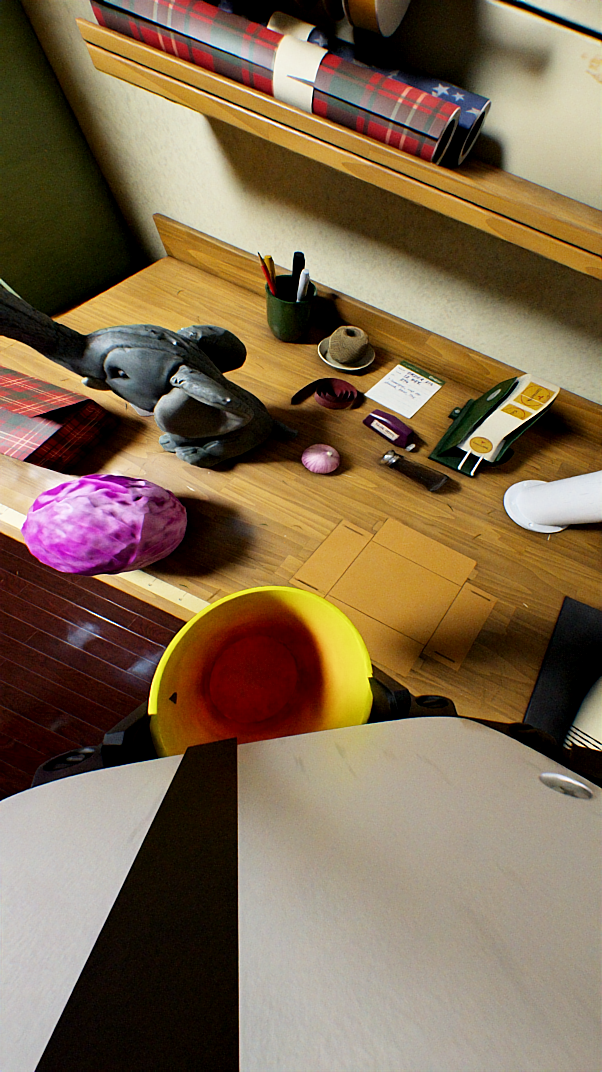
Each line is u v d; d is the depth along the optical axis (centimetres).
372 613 38.1
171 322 50.0
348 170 26.0
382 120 22.7
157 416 27.5
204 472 41.9
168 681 9.9
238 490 41.7
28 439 33.6
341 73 21.9
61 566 25.7
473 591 40.9
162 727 8.4
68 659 104.4
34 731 96.9
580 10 19.3
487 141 26.1
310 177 35.5
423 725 5.5
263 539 39.8
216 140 36.1
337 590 38.5
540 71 21.9
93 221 49.8
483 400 45.6
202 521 39.6
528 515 43.8
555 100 22.7
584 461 50.9
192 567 37.5
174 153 39.6
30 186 41.4
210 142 36.6
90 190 46.9
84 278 54.5
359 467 45.2
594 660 39.4
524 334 41.8
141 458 41.5
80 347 22.9
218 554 38.5
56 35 33.4
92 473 40.0
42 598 109.6
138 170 43.9
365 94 22.0
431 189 24.8
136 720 7.9
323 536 40.9
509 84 23.0
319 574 38.9
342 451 45.8
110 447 41.5
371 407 49.2
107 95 36.7
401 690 8.5
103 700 101.8
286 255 46.3
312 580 38.6
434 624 38.6
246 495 41.6
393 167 24.5
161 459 41.8
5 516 36.8
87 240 51.0
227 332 29.1
